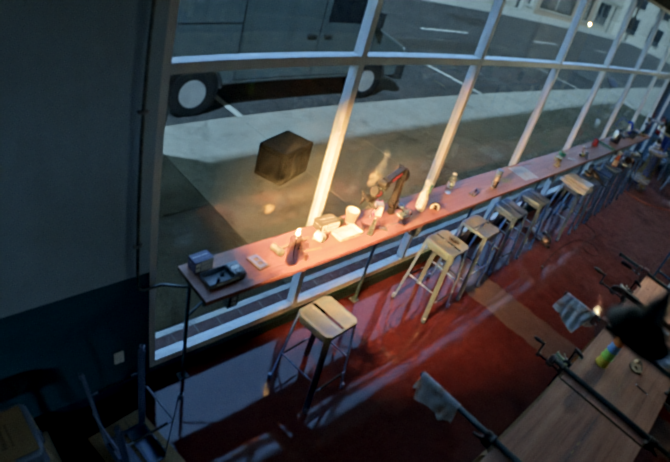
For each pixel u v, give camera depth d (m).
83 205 2.291
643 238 7.670
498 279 5.624
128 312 2.925
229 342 3.872
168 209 5.126
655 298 0.796
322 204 3.658
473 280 5.486
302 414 3.589
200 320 3.874
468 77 4.062
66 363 2.788
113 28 1.890
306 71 7.948
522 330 4.994
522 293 5.522
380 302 4.816
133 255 2.701
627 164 8.147
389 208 4.030
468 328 4.821
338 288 4.588
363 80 8.946
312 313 3.392
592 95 6.423
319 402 3.715
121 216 2.493
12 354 2.453
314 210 3.697
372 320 4.588
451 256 4.382
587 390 2.962
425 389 2.731
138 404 3.033
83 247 2.428
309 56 2.743
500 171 4.871
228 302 3.038
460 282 5.396
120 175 2.347
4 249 2.098
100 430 2.827
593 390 2.929
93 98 2.015
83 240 2.405
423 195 4.147
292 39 7.358
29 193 2.045
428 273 5.382
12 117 1.799
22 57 1.691
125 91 2.105
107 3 1.806
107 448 2.908
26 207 2.071
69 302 2.557
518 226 6.776
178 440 3.148
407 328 4.616
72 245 2.372
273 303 4.246
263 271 3.132
